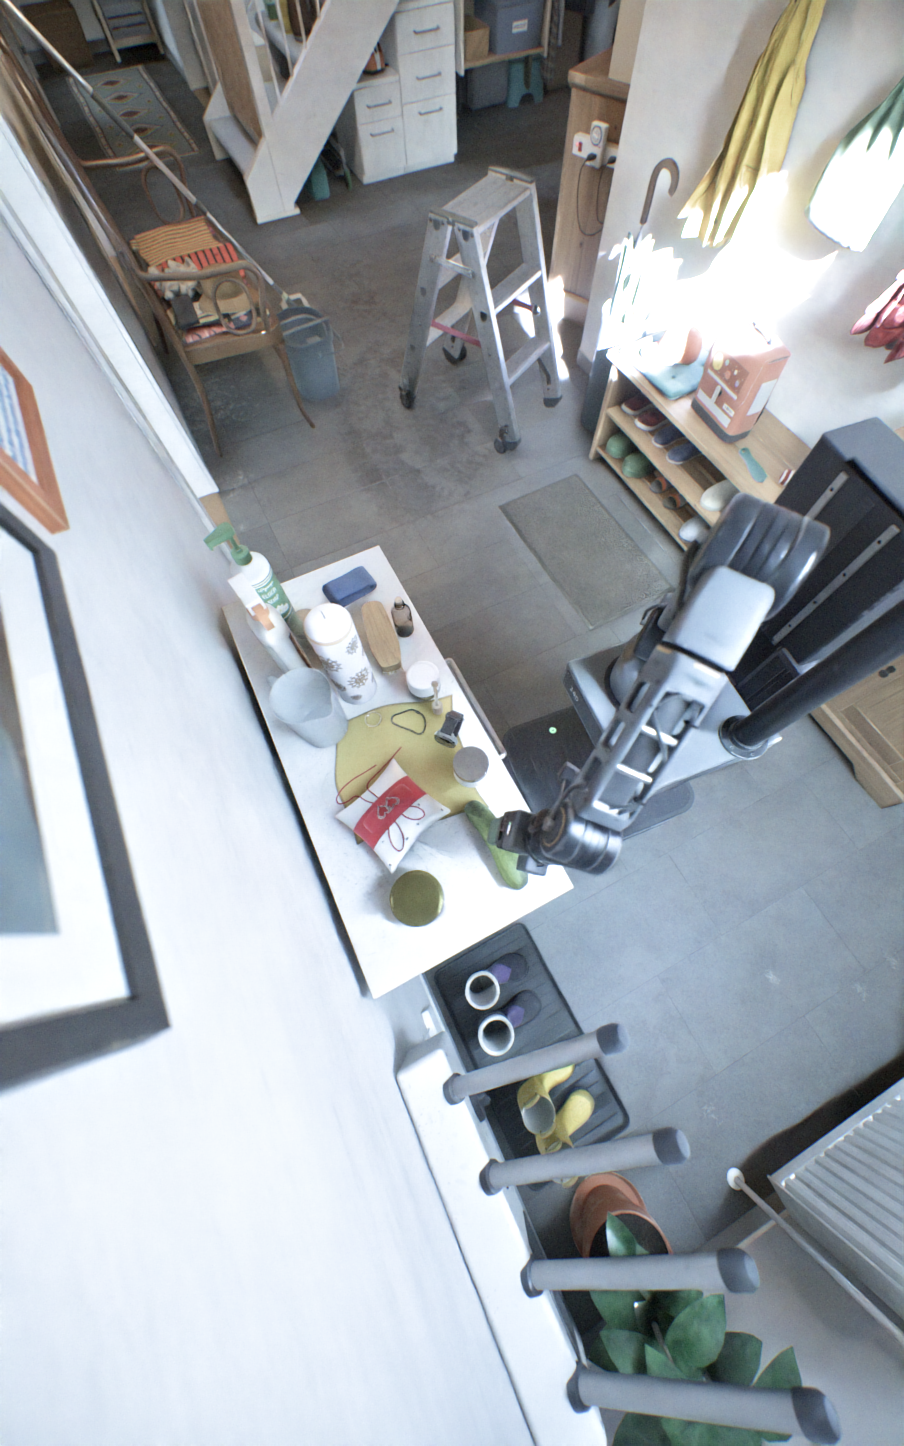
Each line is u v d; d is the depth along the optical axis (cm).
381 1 267.0
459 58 306.7
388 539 216.1
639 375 186.4
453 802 84.6
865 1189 103.4
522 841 60.8
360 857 81.4
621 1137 134.6
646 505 214.8
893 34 115.9
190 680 67.1
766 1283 109.2
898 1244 89.8
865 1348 88.8
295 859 76.1
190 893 41.3
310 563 211.3
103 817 31.6
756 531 42.5
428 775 86.6
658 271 196.5
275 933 54.9
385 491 227.1
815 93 132.5
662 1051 142.2
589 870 52.7
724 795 171.0
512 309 280.2
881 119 118.7
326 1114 46.5
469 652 193.8
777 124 135.6
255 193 305.4
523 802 84.8
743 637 43.1
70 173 147.7
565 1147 125.6
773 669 82.7
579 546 213.0
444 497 225.4
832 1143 119.1
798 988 148.1
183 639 72.8
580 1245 125.3
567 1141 117.6
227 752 68.2
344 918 77.8
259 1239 30.2
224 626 106.2
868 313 131.9
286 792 90.7
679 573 207.9
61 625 37.6
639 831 147.5
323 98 286.1
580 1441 58.3
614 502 223.5
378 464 233.7
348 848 82.0
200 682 71.1
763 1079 139.4
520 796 85.2
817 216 136.8
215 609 105.3
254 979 45.1
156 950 33.5
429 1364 43.4
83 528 55.5
